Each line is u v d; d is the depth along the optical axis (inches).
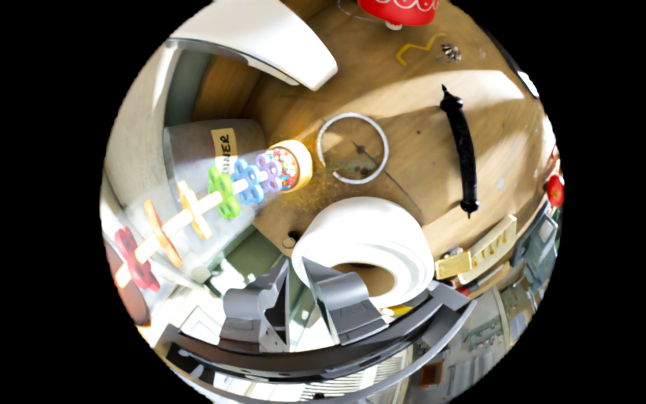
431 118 3.16
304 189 5.96
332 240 3.96
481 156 2.81
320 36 2.46
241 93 3.89
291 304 25.19
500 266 3.49
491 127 2.01
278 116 4.70
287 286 3.47
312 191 5.89
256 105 4.64
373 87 3.32
